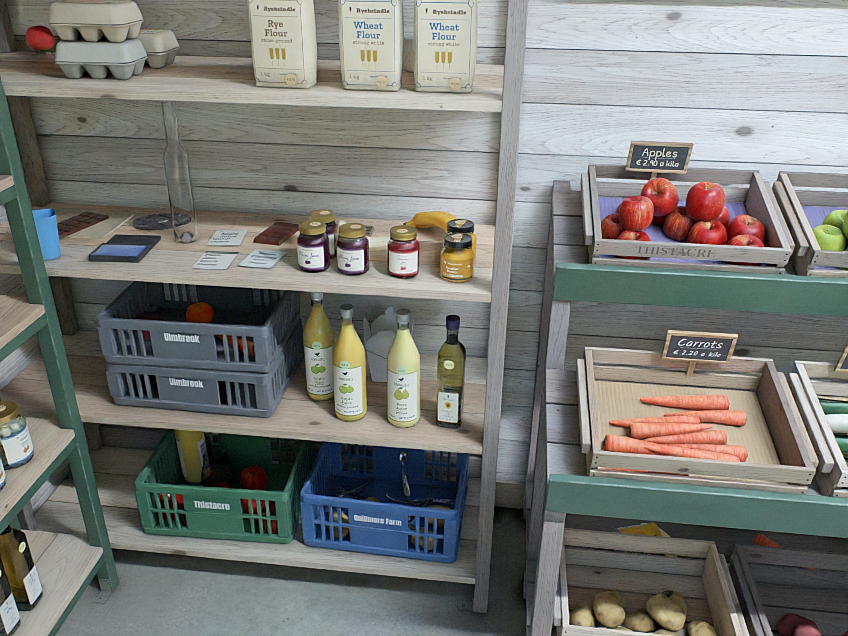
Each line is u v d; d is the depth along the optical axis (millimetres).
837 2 1602
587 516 2070
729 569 1848
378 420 1809
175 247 1752
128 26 1491
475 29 1379
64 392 1722
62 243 1769
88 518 1894
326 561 1951
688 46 1676
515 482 2262
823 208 1707
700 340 1489
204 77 1557
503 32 1709
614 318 1993
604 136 1786
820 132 1723
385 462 2192
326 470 2151
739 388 1574
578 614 1703
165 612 1947
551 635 1723
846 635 1676
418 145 1849
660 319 1978
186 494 1949
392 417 1775
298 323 1985
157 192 1990
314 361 1825
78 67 1515
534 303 2002
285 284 1593
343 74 1434
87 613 1942
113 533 2034
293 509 2036
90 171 1986
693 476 1390
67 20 1469
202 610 1953
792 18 1626
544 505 1427
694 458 1317
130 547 2003
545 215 1890
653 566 1869
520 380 2113
